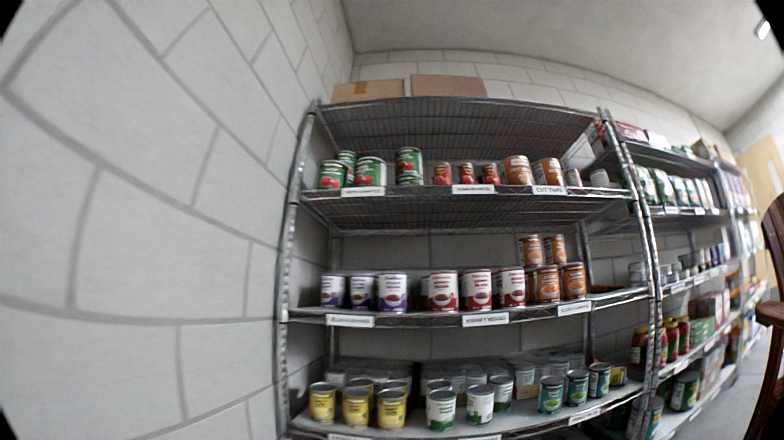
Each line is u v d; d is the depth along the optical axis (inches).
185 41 10.17
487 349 35.95
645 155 28.83
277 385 22.55
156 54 8.25
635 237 37.26
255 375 19.12
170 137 11.38
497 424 19.16
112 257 7.36
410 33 53.86
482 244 41.46
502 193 25.07
